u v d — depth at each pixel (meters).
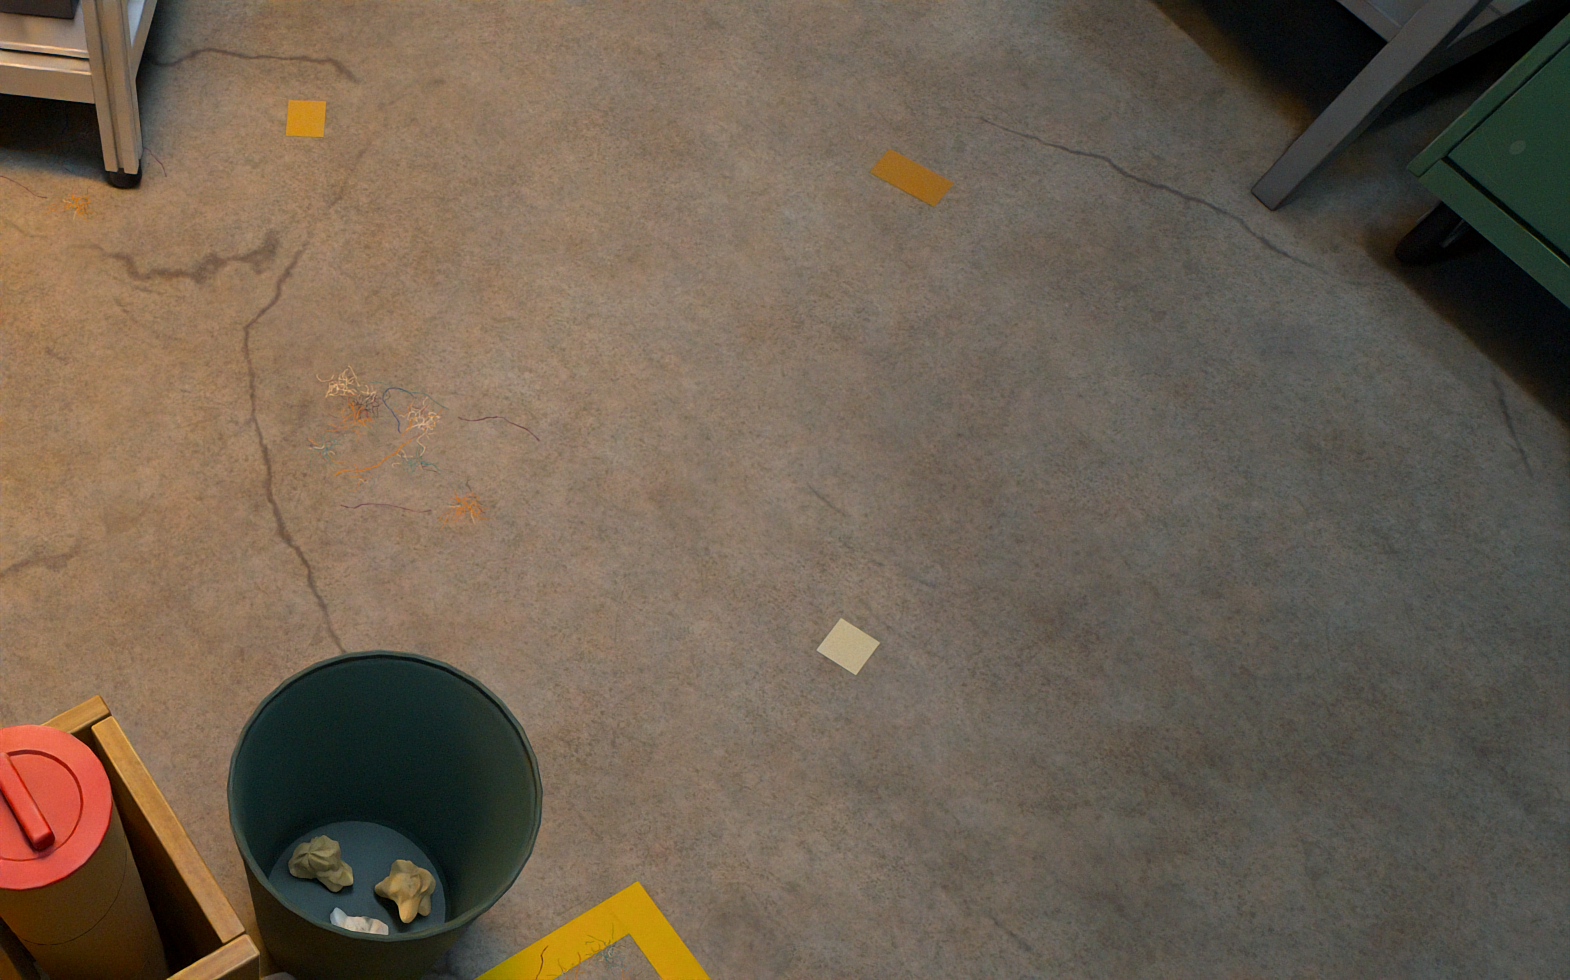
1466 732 1.160
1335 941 1.101
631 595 1.221
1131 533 1.232
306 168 1.397
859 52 1.434
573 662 1.200
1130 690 1.180
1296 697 1.174
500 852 0.921
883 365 1.299
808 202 1.367
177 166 1.401
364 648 1.209
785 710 1.180
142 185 1.394
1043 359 1.297
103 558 1.246
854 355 1.304
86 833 0.573
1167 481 1.249
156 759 1.177
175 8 1.477
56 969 0.744
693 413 1.285
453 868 1.090
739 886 1.127
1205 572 1.217
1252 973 1.094
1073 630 1.200
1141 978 1.094
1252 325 1.306
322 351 1.319
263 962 1.114
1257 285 1.321
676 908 1.122
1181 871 1.124
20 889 0.566
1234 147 1.380
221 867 1.142
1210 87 1.407
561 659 1.201
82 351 1.325
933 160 1.382
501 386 1.300
